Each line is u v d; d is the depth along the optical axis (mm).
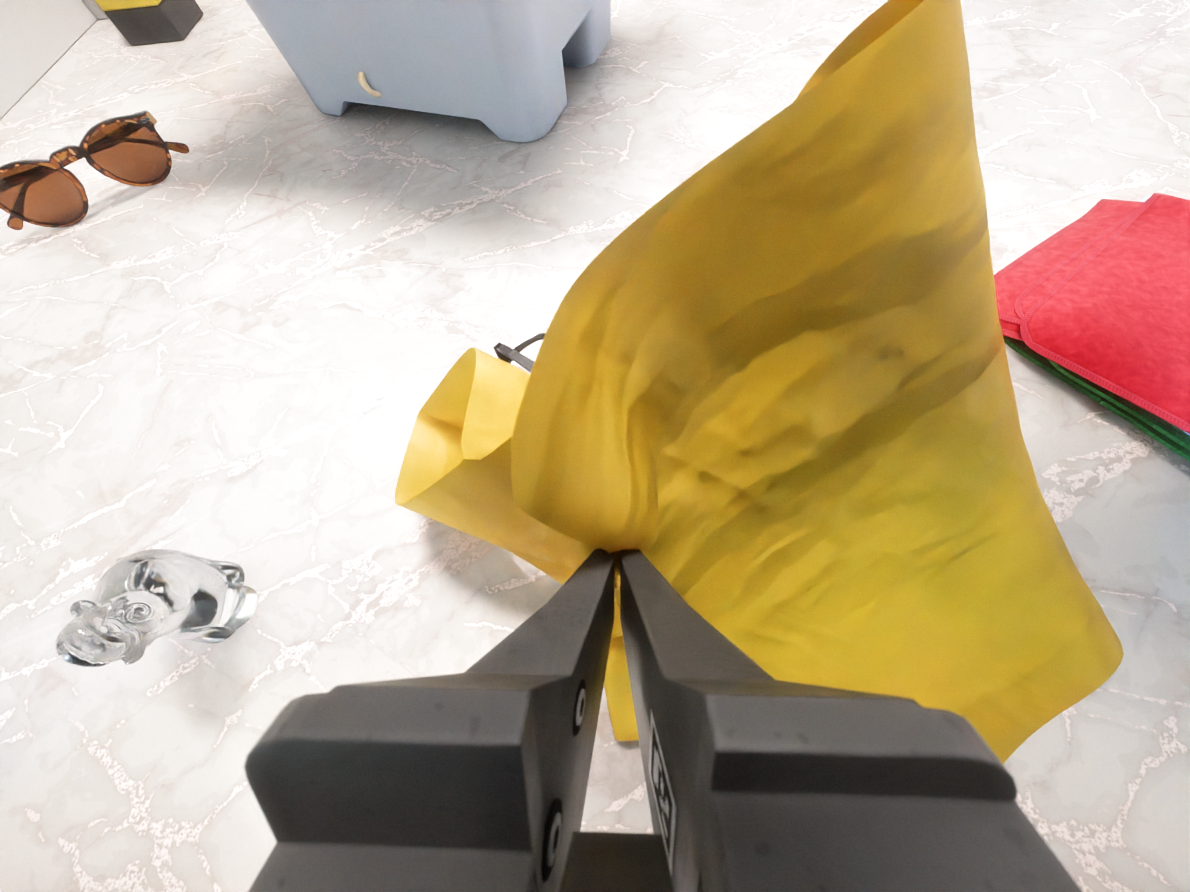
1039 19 422
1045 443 243
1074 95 369
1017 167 337
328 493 262
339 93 414
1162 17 408
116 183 418
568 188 366
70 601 245
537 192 367
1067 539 221
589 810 189
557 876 67
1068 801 178
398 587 235
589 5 399
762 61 426
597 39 435
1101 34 404
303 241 362
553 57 368
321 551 247
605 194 359
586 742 85
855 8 455
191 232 378
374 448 273
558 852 66
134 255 371
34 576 253
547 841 56
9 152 457
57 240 387
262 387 300
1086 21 414
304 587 239
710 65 430
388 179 390
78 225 394
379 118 433
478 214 360
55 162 365
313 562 245
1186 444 229
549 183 371
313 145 421
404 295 327
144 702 220
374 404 287
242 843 193
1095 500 228
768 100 398
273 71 490
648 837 50
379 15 338
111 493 273
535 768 51
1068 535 222
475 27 323
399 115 433
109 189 415
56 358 326
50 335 337
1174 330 242
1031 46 404
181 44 536
